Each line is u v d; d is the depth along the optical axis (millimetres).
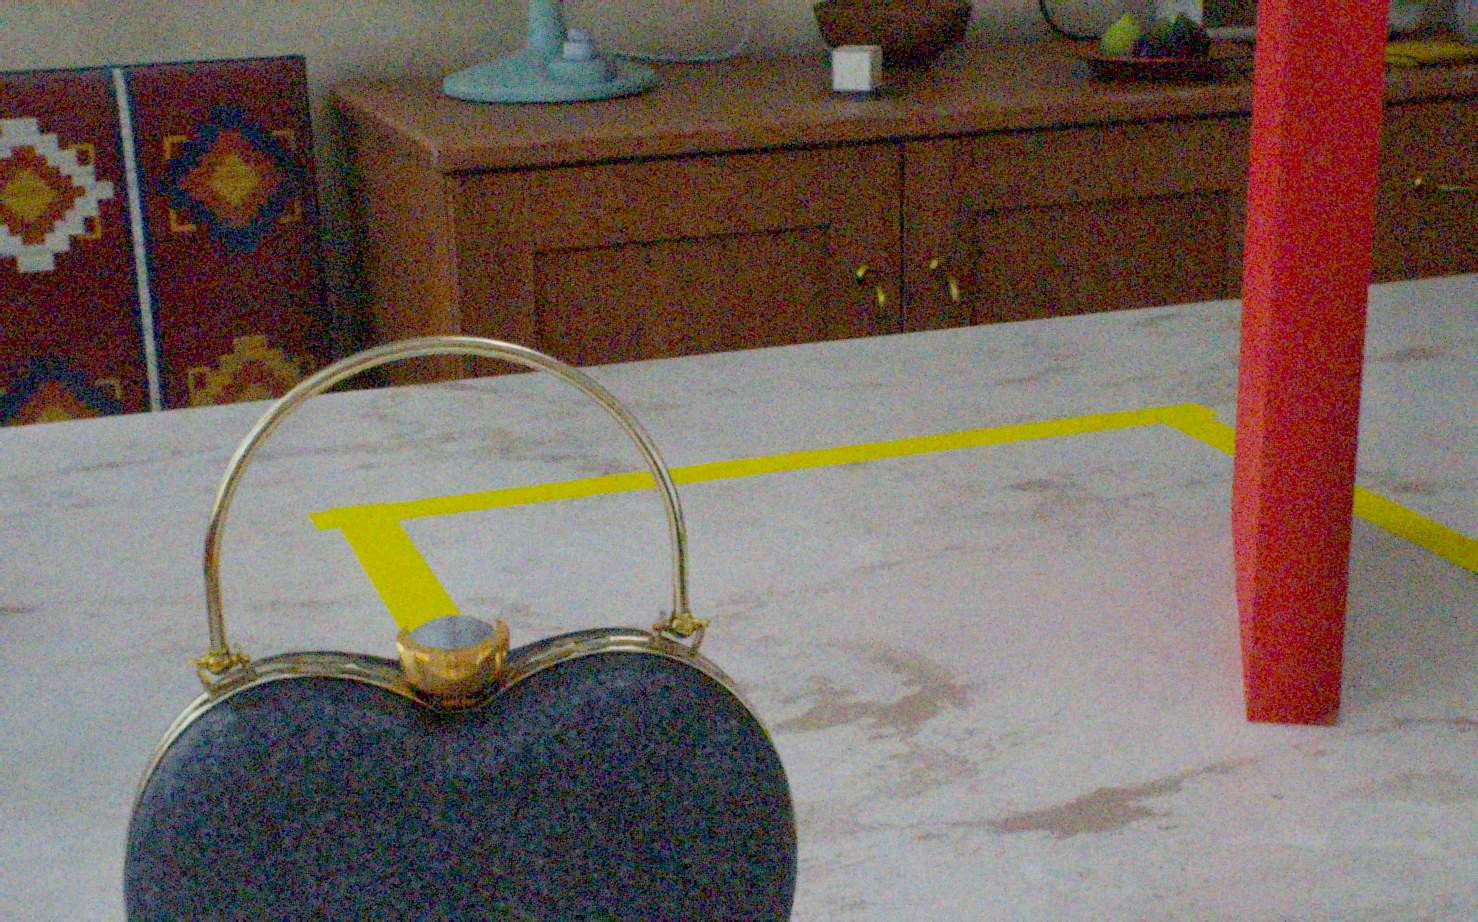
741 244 1987
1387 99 2170
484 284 1903
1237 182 2146
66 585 1049
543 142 1875
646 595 1023
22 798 824
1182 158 2117
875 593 1021
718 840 536
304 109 2140
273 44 2236
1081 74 2219
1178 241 2150
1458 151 2229
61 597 1033
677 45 2389
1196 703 892
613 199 1924
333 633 983
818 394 1360
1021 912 728
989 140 2038
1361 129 798
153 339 2091
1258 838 777
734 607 1006
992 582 1032
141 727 886
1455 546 1069
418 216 1995
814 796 815
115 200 2057
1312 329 823
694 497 1165
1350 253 812
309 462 1238
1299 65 796
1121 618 985
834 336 2036
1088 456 1224
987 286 2088
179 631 988
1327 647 858
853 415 1313
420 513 1146
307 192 2149
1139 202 2122
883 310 1999
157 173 2067
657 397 1360
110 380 2082
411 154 1923
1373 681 911
